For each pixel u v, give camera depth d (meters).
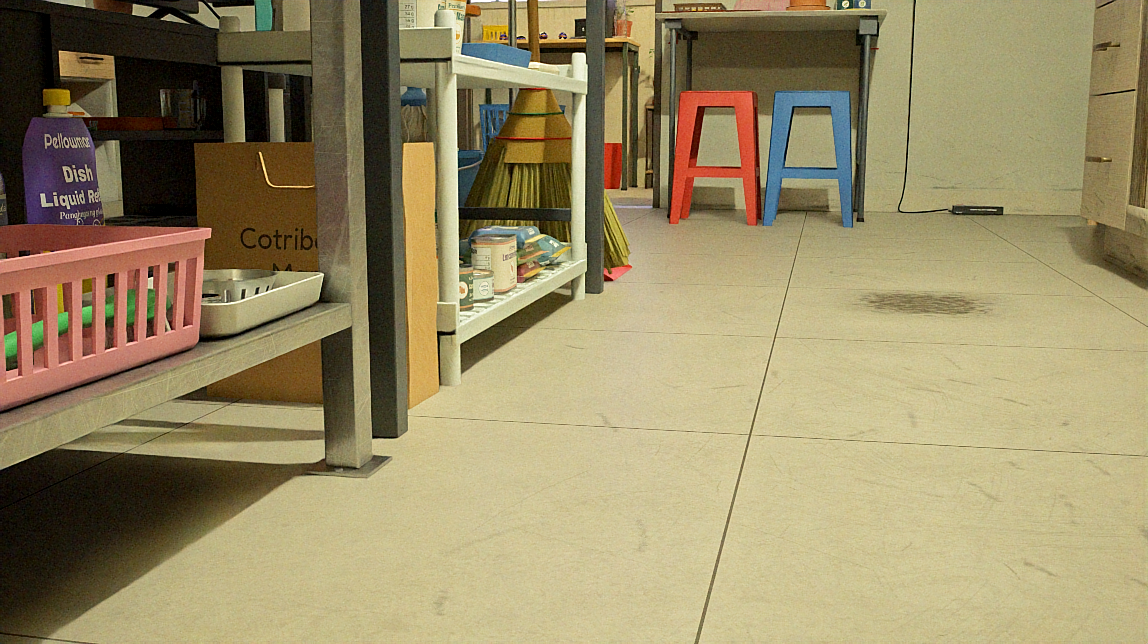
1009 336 1.802
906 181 4.602
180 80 2.371
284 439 1.191
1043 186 4.496
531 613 0.762
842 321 1.942
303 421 1.265
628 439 1.195
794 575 0.828
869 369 1.549
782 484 1.043
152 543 0.888
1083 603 0.777
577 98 2.123
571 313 2.021
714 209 4.738
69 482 1.041
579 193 2.153
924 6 4.478
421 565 0.846
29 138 0.946
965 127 4.521
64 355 0.777
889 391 1.417
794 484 1.043
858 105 4.537
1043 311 2.056
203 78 2.360
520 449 1.156
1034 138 4.473
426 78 1.773
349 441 1.070
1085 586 0.806
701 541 0.897
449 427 1.242
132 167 2.427
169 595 0.788
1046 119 4.452
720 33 4.659
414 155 1.324
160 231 0.827
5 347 0.659
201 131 2.156
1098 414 1.302
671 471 1.082
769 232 3.660
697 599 0.785
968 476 1.066
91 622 0.744
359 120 1.042
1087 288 2.364
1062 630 0.734
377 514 0.959
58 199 0.967
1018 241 3.389
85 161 1.008
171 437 1.197
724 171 3.931
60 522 0.934
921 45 4.504
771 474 1.073
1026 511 0.967
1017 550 0.877
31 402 0.659
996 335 1.811
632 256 2.946
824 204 4.677
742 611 0.766
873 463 1.109
